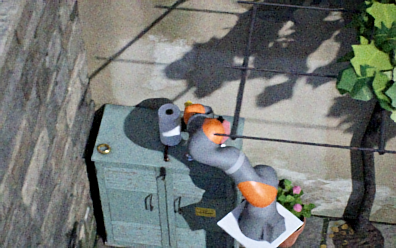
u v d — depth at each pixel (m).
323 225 6.861
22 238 5.082
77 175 6.130
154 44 5.891
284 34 5.685
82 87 6.054
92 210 6.677
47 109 5.332
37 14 4.951
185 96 6.194
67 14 5.483
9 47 4.557
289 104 6.116
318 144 4.215
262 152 6.494
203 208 6.312
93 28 5.863
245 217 5.732
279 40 5.725
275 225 5.651
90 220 6.589
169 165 6.024
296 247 6.757
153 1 5.636
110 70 6.112
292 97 6.065
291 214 5.874
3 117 4.569
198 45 5.846
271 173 5.517
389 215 6.804
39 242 5.437
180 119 6.009
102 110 6.404
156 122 6.227
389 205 6.722
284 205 6.521
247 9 5.586
